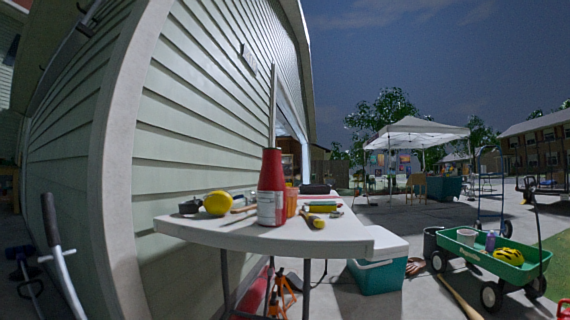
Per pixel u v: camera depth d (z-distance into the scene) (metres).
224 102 0.943
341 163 10.561
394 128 4.091
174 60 0.539
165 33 0.460
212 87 0.821
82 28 0.261
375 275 0.978
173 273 0.505
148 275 0.400
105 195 0.302
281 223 0.437
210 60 0.780
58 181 0.400
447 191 3.856
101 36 0.429
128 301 0.292
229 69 0.972
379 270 0.979
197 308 0.578
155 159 0.494
